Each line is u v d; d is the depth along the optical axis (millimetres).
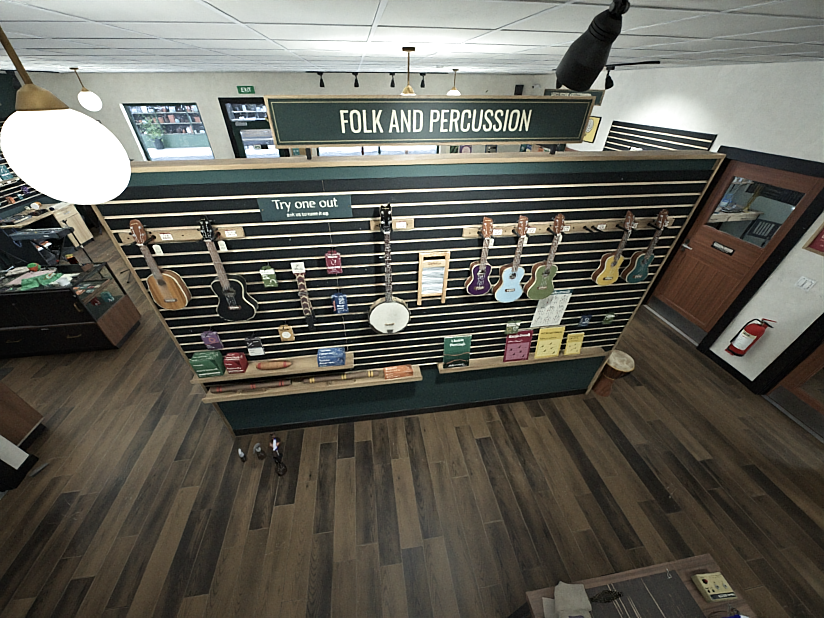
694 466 2614
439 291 2119
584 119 1674
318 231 1772
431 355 2537
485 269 1975
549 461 2652
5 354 3525
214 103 6274
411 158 1636
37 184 771
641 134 4308
